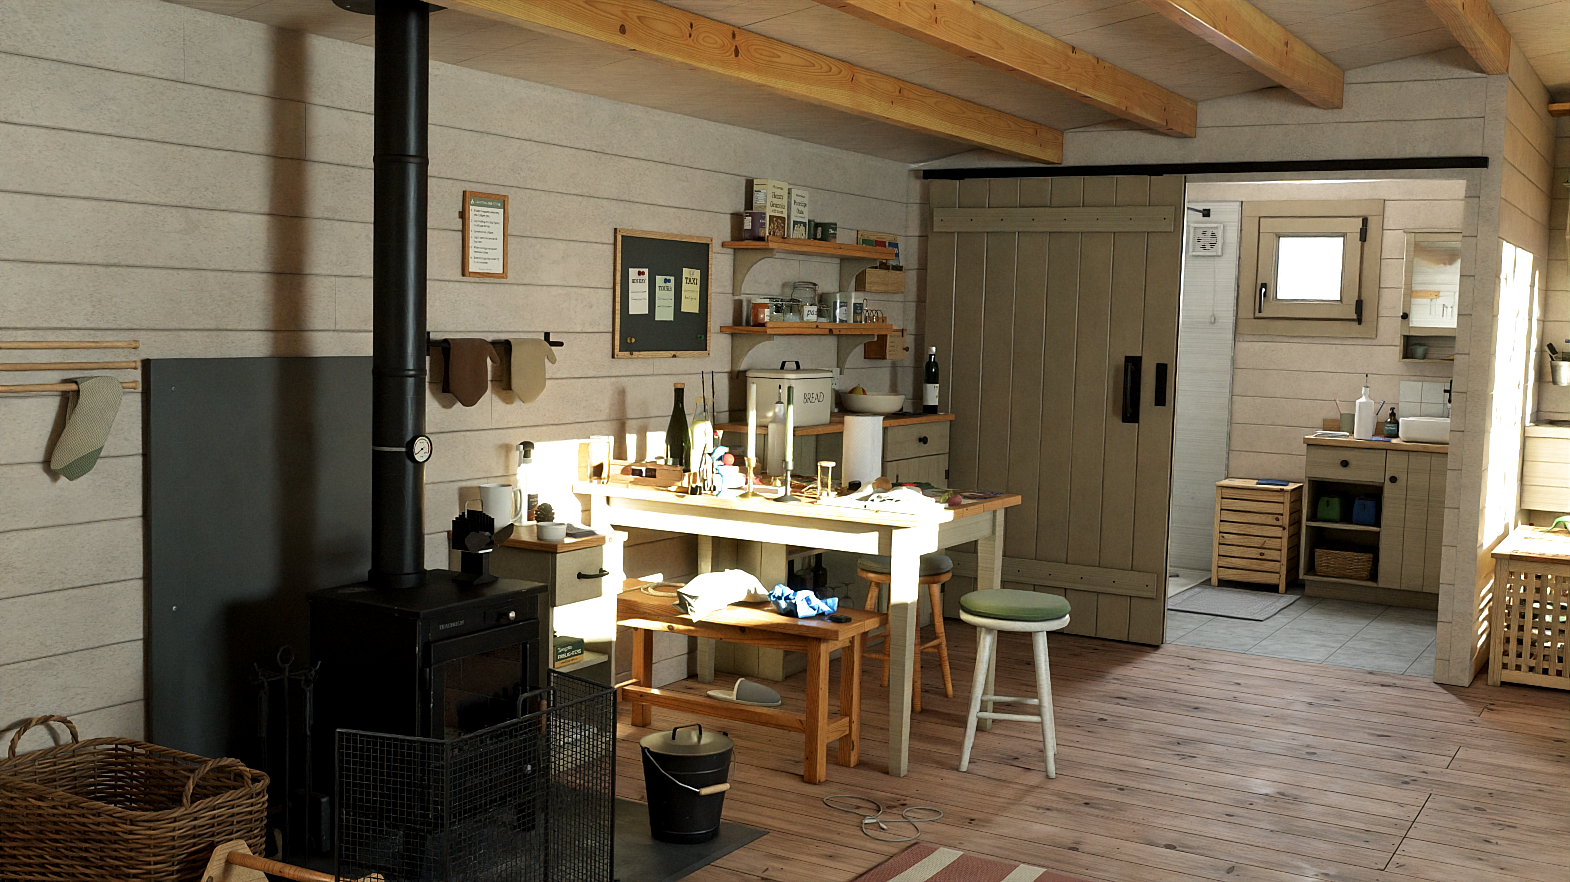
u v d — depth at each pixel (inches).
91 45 133.38
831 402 241.26
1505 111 220.61
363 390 161.50
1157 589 248.20
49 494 132.85
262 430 150.55
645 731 191.04
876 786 171.37
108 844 117.90
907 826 158.27
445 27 156.90
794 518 180.23
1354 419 304.54
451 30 158.17
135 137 137.78
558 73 180.25
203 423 144.58
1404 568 288.64
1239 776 179.10
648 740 152.39
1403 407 302.59
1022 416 258.04
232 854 118.48
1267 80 231.81
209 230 145.09
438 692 138.57
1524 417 272.08
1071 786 173.51
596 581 174.34
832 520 177.69
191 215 143.28
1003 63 177.32
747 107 209.40
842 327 235.25
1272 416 315.65
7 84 127.14
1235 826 161.18
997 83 212.46
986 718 178.17
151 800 134.15
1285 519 301.30
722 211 219.33
